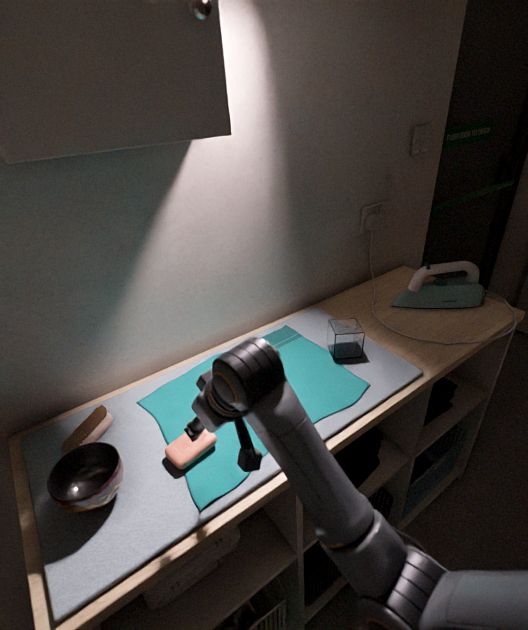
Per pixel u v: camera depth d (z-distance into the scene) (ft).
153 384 3.046
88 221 2.436
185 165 2.662
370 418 2.705
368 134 3.577
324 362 3.185
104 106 1.818
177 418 2.717
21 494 2.303
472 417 4.729
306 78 2.947
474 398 4.329
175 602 2.740
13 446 2.617
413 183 4.296
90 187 2.363
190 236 2.910
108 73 1.774
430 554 4.490
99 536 2.031
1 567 3.119
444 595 1.131
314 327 3.651
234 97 2.671
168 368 3.271
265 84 2.768
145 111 1.932
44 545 2.002
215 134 2.198
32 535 2.088
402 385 2.931
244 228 3.176
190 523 2.071
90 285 2.610
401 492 4.037
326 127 3.253
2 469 2.777
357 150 3.577
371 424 2.721
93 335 2.771
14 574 3.226
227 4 2.400
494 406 6.424
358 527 1.289
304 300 4.005
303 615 3.668
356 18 2.992
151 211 2.652
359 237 4.119
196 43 1.944
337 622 3.966
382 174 3.923
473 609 1.000
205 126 2.145
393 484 4.106
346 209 3.817
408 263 4.927
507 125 6.136
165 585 2.582
